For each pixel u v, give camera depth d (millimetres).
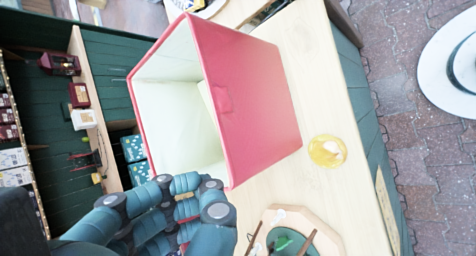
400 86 981
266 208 604
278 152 384
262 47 418
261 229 577
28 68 1667
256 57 388
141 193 124
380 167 736
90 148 1875
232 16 678
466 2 800
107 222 102
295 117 478
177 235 151
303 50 446
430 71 869
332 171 451
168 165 481
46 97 1716
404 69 961
